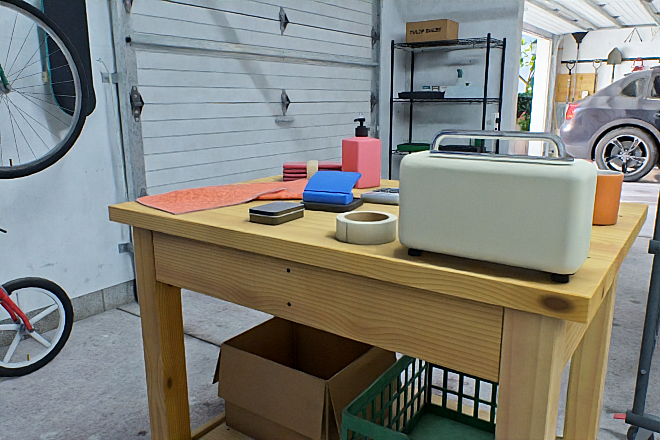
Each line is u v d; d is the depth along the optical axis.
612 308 1.216
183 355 1.294
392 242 0.881
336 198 1.113
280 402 1.259
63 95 2.141
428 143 4.945
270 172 3.641
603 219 0.987
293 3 3.614
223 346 1.366
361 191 1.369
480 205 0.714
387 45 4.808
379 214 0.935
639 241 4.147
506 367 0.746
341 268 0.845
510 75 4.578
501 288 0.697
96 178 2.665
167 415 1.277
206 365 2.234
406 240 0.791
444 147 4.626
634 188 6.585
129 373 2.171
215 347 2.396
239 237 0.968
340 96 4.205
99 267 2.741
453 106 4.922
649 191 6.370
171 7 2.828
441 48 4.545
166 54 2.839
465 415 1.412
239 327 2.606
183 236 1.061
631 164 7.041
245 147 3.413
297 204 1.067
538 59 9.535
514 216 0.690
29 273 2.453
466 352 0.780
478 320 0.760
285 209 1.019
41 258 2.490
